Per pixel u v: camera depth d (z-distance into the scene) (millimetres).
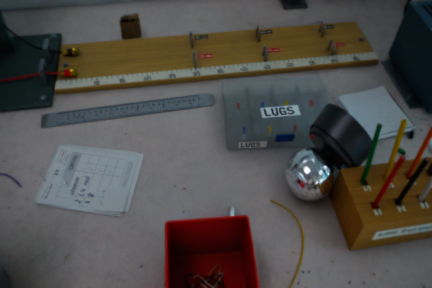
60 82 749
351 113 724
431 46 712
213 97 753
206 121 716
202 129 704
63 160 649
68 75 753
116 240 568
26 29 867
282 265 553
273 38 855
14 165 643
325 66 810
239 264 549
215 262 549
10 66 778
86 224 582
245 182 637
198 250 547
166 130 700
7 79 746
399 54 809
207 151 674
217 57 810
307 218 600
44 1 916
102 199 606
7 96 727
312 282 539
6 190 613
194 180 636
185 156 665
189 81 777
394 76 803
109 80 756
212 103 743
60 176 631
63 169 639
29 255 550
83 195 610
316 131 588
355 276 547
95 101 738
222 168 653
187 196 617
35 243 561
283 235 581
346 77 803
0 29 768
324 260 560
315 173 566
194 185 630
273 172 651
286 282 538
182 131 699
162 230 580
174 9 933
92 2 938
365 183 569
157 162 656
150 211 599
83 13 911
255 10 941
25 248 556
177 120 715
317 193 575
